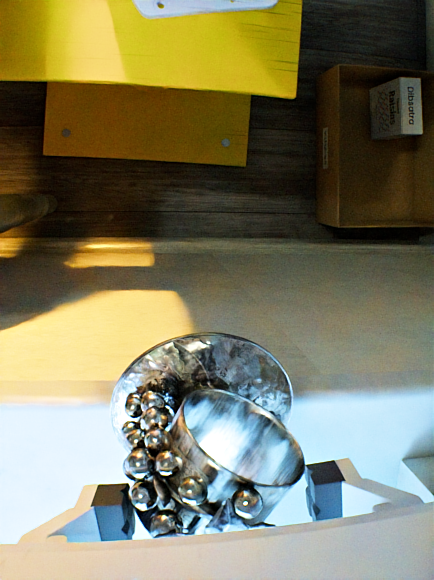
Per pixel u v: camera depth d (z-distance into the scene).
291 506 0.256
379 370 0.394
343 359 0.420
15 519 0.239
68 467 0.237
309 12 1.133
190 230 1.201
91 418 0.233
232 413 0.180
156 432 0.149
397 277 0.825
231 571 0.099
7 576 0.100
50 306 0.581
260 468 0.178
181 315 0.554
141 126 1.130
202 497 0.136
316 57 1.157
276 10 0.556
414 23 1.166
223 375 0.183
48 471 0.236
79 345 0.442
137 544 0.112
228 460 0.185
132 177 1.162
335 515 0.150
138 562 0.105
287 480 0.163
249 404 0.178
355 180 1.221
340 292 0.694
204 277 0.786
